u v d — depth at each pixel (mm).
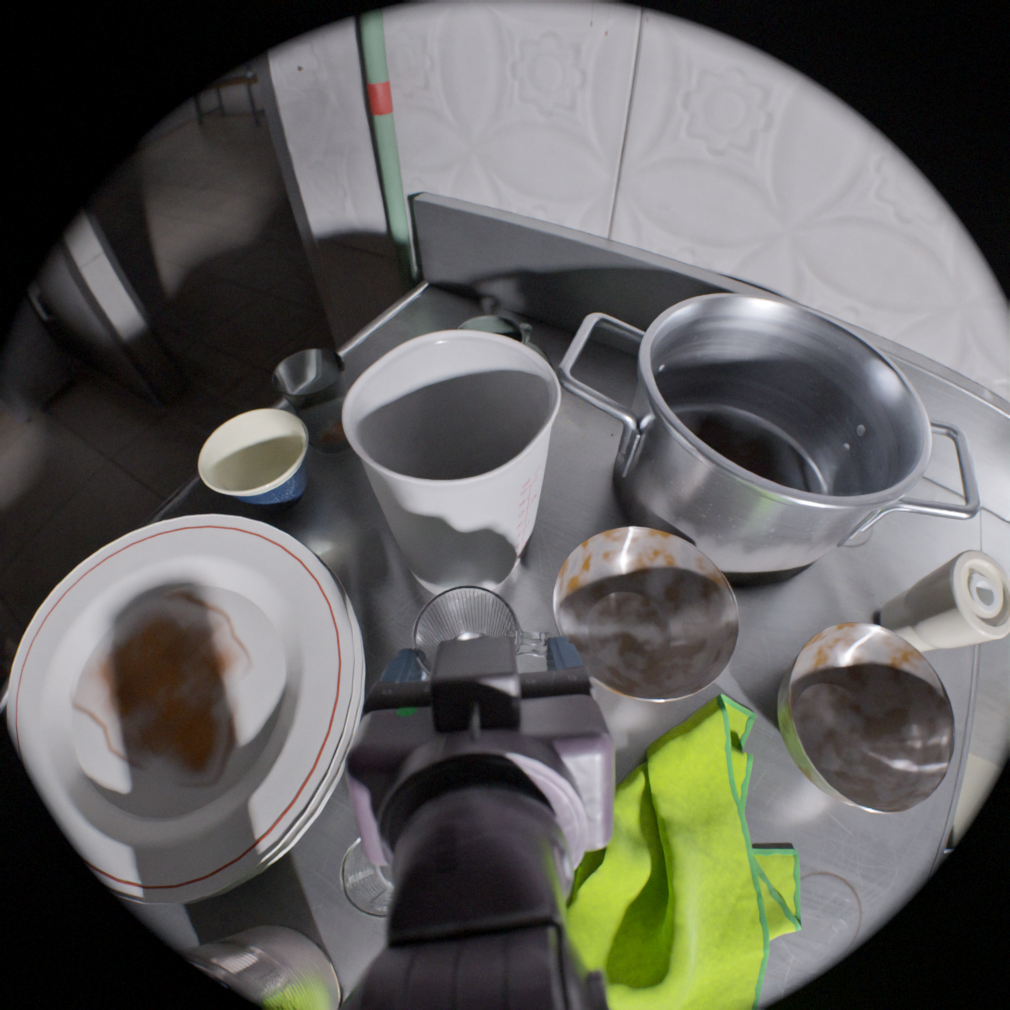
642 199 384
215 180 2909
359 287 651
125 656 285
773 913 231
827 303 370
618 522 374
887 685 291
